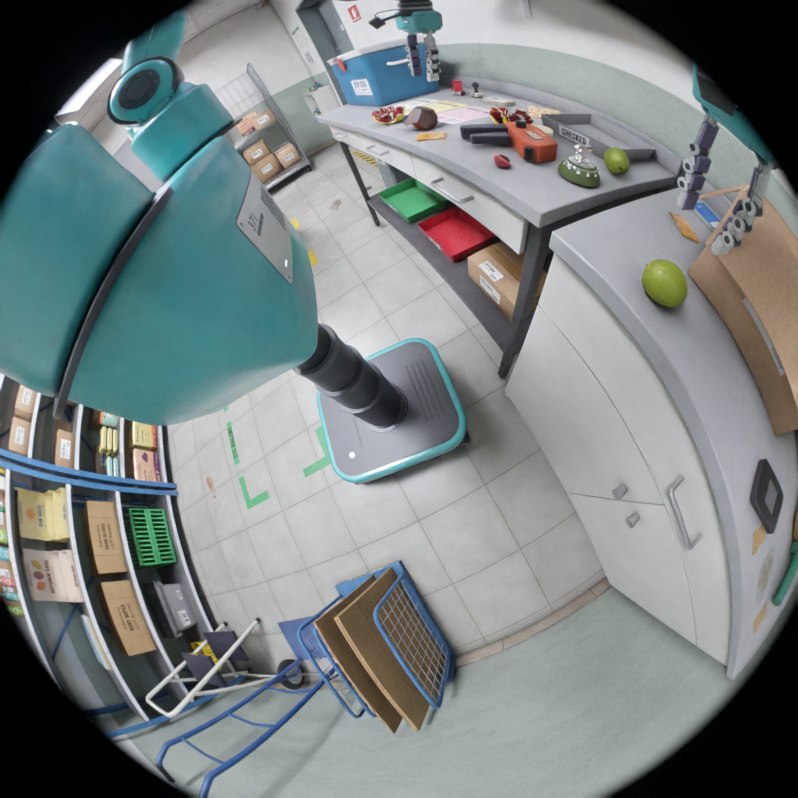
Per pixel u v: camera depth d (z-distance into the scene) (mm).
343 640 616
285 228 292
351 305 1484
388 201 1365
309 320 301
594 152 320
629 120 256
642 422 322
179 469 1546
